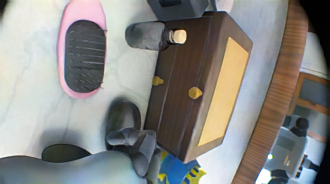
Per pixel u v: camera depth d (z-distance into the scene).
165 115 0.282
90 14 0.181
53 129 0.210
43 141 0.205
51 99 0.197
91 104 0.239
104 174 0.086
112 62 0.241
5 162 0.070
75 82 0.192
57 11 0.170
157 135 0.298
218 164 0.478
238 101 0.440
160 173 0.348
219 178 0.474
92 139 0.259
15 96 0.167
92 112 0.244
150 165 0.132
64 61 0.178
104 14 0.196
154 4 0.233
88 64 0.196
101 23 0.195
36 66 0.174
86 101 0.232
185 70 0.249
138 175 0.099
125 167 0.094
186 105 0.248
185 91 0.249
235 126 0.445
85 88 0.204
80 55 0.185
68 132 0.227
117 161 0.094
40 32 0.165
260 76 0.398
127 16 0.232
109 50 0.231
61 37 0.170
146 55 0.280
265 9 0.380
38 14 0.157
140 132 0.152
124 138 0.163
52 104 0.200
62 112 0.212
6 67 0.152
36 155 0.203
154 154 0.151
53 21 0.171
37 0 0.151
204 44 0.223
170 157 0.367
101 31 0.195
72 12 0.167
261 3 0.386
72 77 0.187
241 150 0.430
